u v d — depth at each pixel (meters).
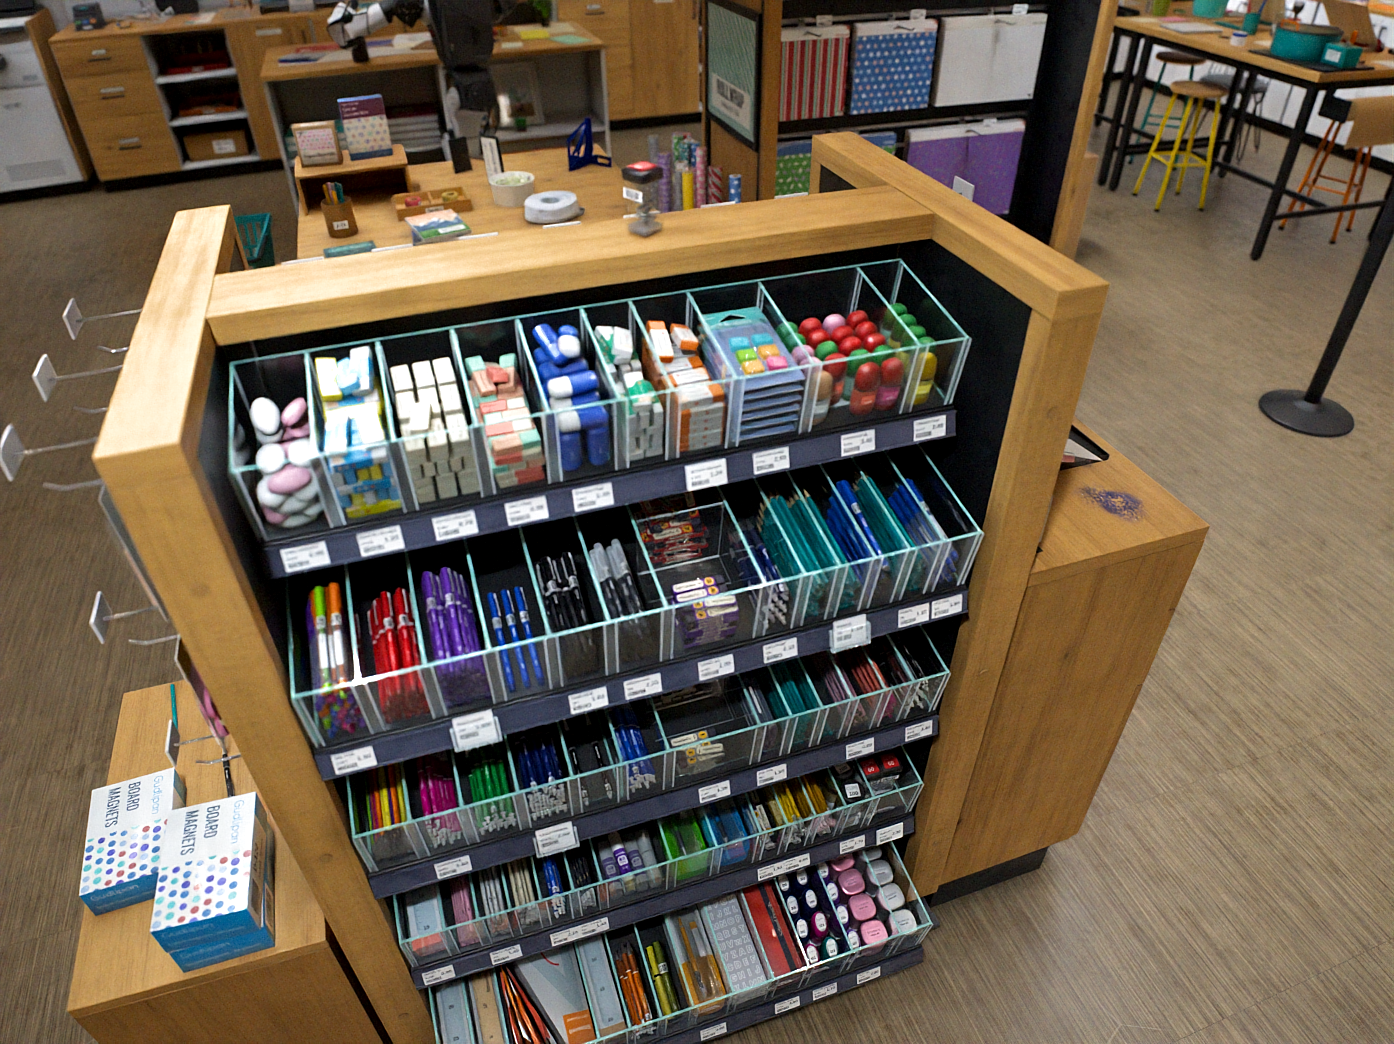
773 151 2.975
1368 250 2.977
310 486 0.965
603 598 1.158
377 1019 1.460
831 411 1.153
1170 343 3.816
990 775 1.612
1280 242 4.720
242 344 1.022
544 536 1.262
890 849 1.779
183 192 5.544
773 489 1.343
